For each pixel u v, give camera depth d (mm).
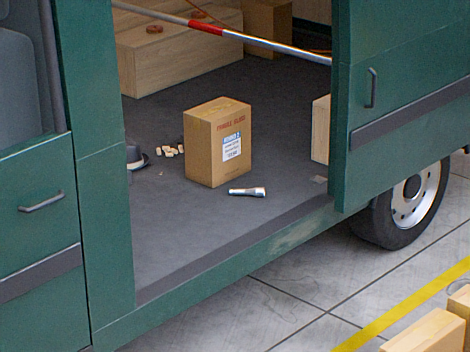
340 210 4575
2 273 3471
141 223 4613
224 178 4907
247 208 4687
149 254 4374
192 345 4761
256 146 5263
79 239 3668
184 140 4885
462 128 5057
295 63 6297
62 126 3439
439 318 2805
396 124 4587
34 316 3647
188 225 4576
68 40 3341
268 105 5730
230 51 6304
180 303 4195
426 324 2784
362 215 5141
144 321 4077
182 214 4667
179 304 4193
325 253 5417
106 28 3435
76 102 3445
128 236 3839
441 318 2805
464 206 5793
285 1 6285
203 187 4890
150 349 4750
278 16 6245
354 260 5342
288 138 5332
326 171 4979
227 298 5087
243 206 4706
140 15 6057
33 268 3543
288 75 6123
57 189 3510
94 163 3587
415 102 4638
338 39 4358
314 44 6591
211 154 4783
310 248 5468
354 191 4563
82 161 3544
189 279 4181
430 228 5593
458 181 6065
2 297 3490
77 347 3860
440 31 4605
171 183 4943
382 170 4666
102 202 3682
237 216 4626
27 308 3609
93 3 3364
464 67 4866
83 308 3808
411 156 4803
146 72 5874
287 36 6372
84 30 3373
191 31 6010
